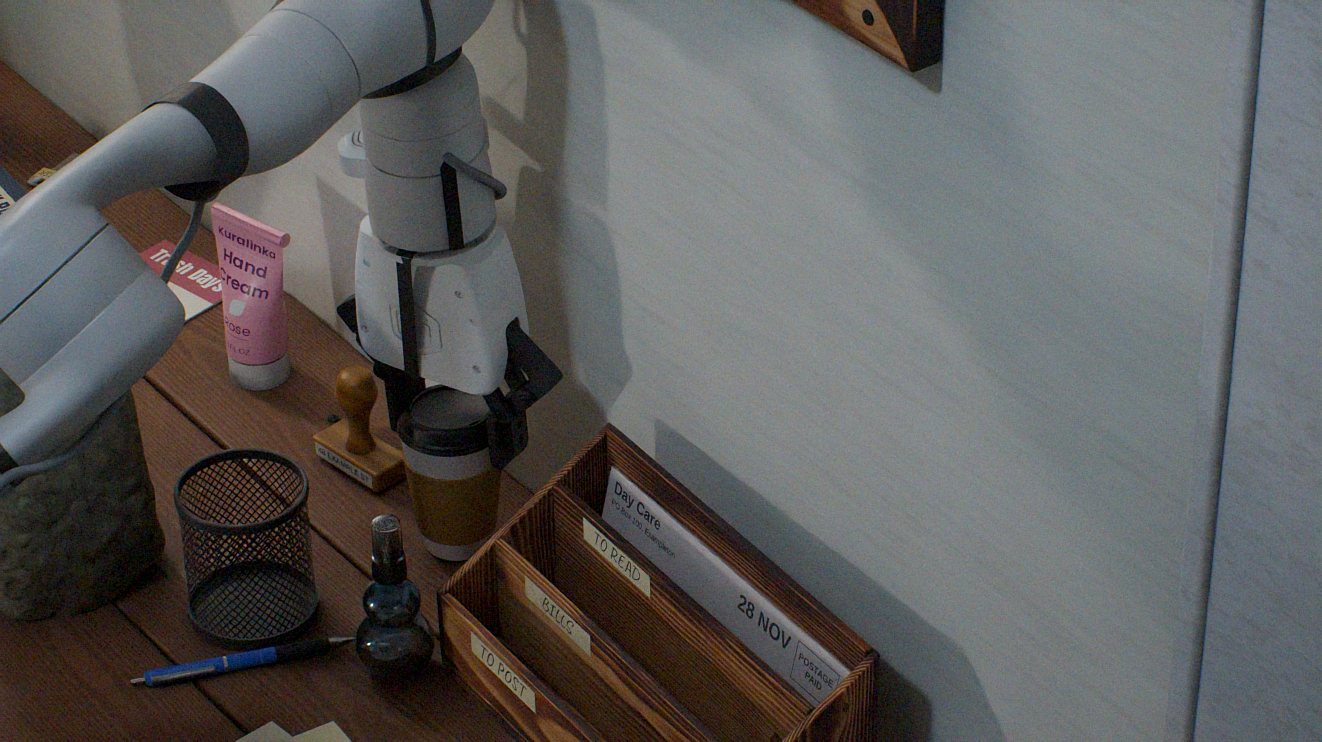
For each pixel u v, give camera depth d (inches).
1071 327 68.83
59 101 106.22
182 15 96.77
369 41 75.23
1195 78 62.98
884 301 73.83
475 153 80.36
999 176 68.93
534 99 82.63
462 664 82.92
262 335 92.66
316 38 74.44
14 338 69.02
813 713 75.97
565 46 80.58
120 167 70.98
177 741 81.91
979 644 75.70
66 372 68.98
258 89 73.23
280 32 74.35
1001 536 73.50
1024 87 67.21
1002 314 70.56
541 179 83.76
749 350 78.95
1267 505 64.85
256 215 97.56
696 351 80.85
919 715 78.77
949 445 73.83
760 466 80.42
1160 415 67.52
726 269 78.47
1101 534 70.55
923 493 75.32
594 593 83.02
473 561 82.73
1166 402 67.22
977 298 71.06
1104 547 70.63
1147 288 66.40
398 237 81.04
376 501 89.60
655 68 77.78
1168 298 65.99
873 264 73.66
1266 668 66.68
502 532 82.82
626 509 82.99
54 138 104.68
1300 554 64.57
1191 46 62.74
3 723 82.45
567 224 83.54
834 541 79.00
